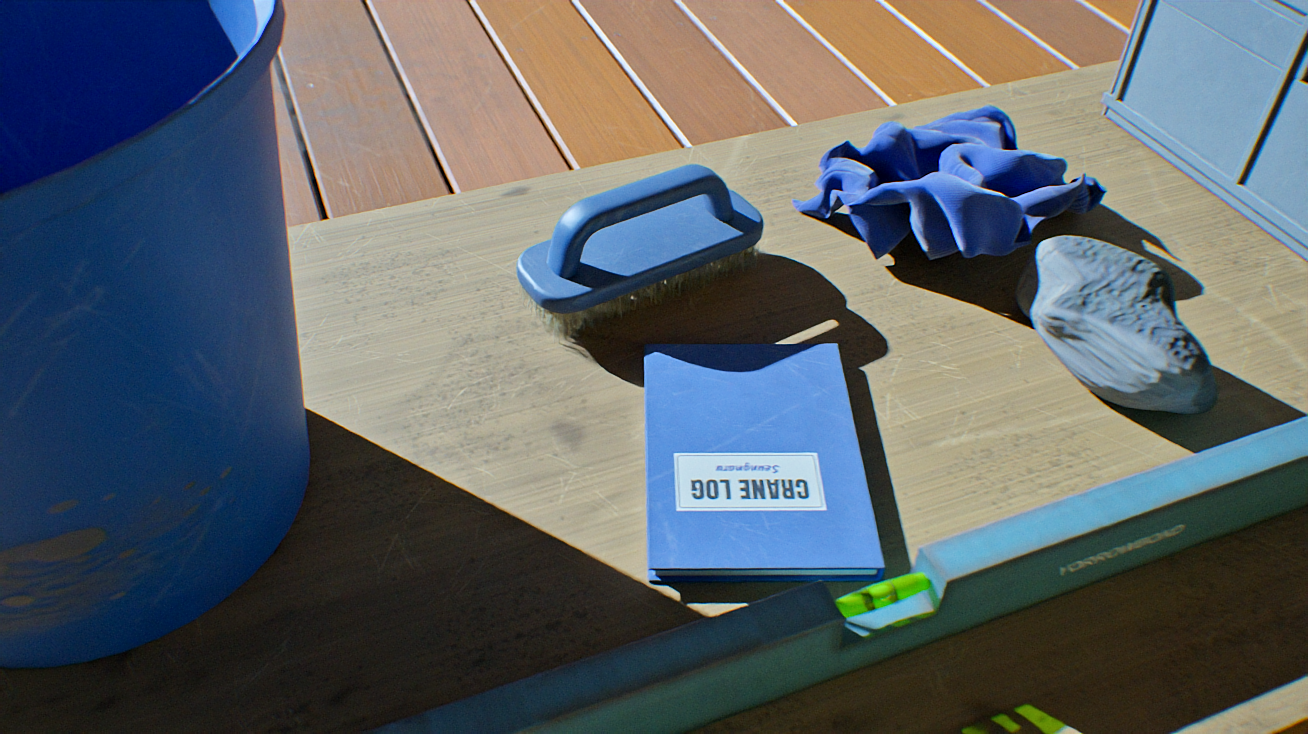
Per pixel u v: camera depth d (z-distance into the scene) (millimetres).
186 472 460
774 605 478
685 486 580
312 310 701
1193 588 551
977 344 686
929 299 718
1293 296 726
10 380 370
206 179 393
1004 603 526
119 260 371
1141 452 620
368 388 649
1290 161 744
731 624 471
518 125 1360
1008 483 601
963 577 492
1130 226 783
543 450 614
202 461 465
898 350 681
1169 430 633
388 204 1230
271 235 462
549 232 767
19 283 348
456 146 1322
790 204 797
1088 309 632
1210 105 793
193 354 427
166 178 372
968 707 501
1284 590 551
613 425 629
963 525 579
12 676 505
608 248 691
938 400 648
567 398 645
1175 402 612
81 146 574
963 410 643
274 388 501
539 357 671
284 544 563
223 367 449
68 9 532
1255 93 756
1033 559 506
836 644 487
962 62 1501
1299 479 563
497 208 787
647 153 1317
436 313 700
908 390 654
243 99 386
